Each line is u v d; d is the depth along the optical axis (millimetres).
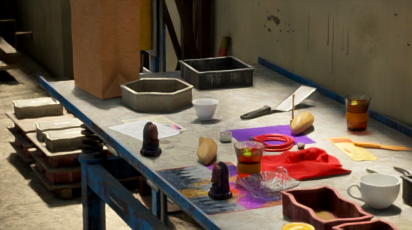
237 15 5006
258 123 3865
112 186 4040
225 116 3950
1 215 5363
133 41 4168
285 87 4334
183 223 5253
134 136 3718
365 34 4017
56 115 6151
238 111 4011
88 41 4200
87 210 4333
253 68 4345
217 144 3637
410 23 3748
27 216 5349
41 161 5657
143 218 3736
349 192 3068
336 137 3703
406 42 3781
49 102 6155
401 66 3824
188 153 3547
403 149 3567
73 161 5579
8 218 5325
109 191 4048
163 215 4977
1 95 7476
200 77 4291
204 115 3881
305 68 4463
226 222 2978
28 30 8528
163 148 3597
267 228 2936
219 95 4224
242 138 3694
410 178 3131
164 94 3987
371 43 3986
